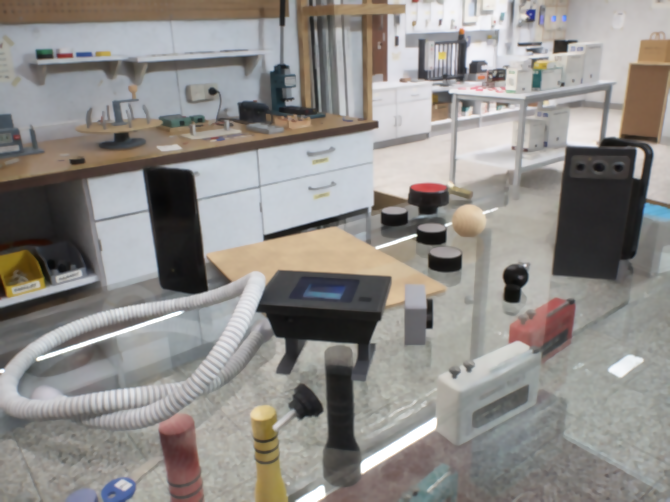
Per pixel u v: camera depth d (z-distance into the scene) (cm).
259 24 278.0
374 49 639.5
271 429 65.2
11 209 230.7
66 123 217.8
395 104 620.8
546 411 106.7
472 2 718.3
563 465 110.9
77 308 71.1
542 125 477.8
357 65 320.8
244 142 217.0
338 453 73.7
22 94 224.4
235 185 222.1
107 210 194.4
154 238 71.1
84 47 233.5
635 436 186.2
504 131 701.9
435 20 688.1
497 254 334.4
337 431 72.9
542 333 96.4
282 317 54.0
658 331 247.4
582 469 109.8
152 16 244.3
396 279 73.3
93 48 235.7
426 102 648.9
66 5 223.5
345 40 300.3
